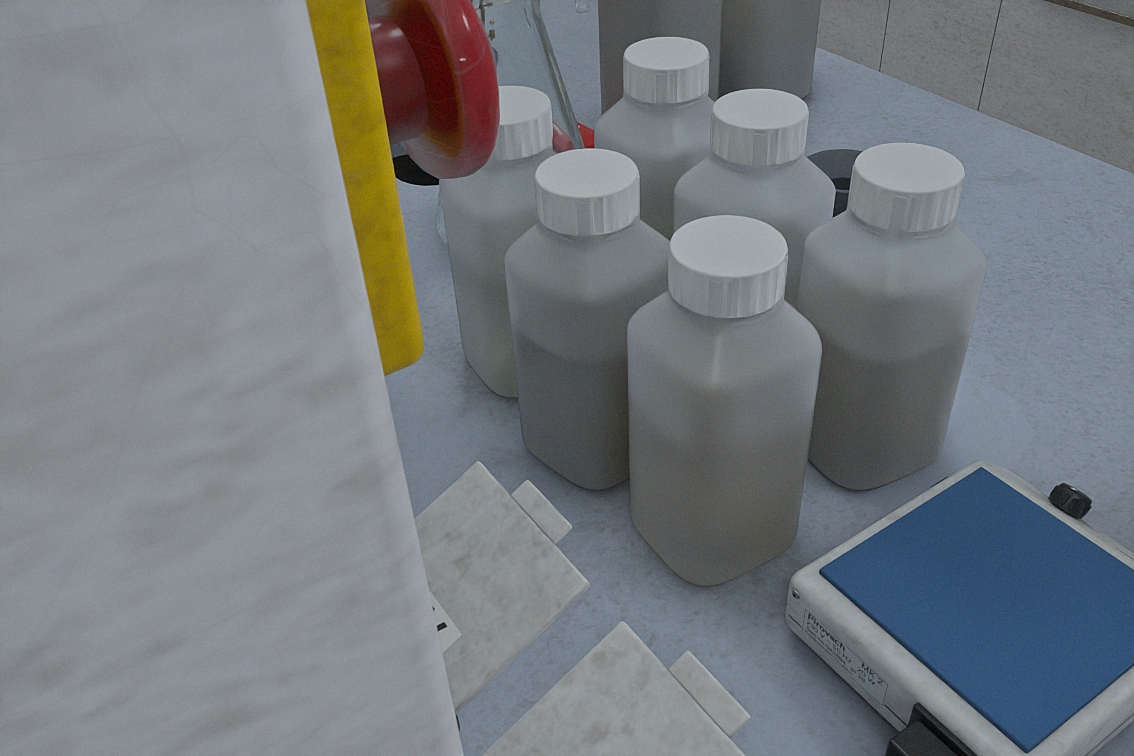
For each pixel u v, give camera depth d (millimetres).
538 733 309
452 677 331
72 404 74
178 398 78
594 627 516
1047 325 691
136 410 77
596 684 310
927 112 950
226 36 67
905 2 2418
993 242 774
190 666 93
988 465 526
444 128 180
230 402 81
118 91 65
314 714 107
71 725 89
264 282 77
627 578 540
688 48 624
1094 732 415
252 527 89
